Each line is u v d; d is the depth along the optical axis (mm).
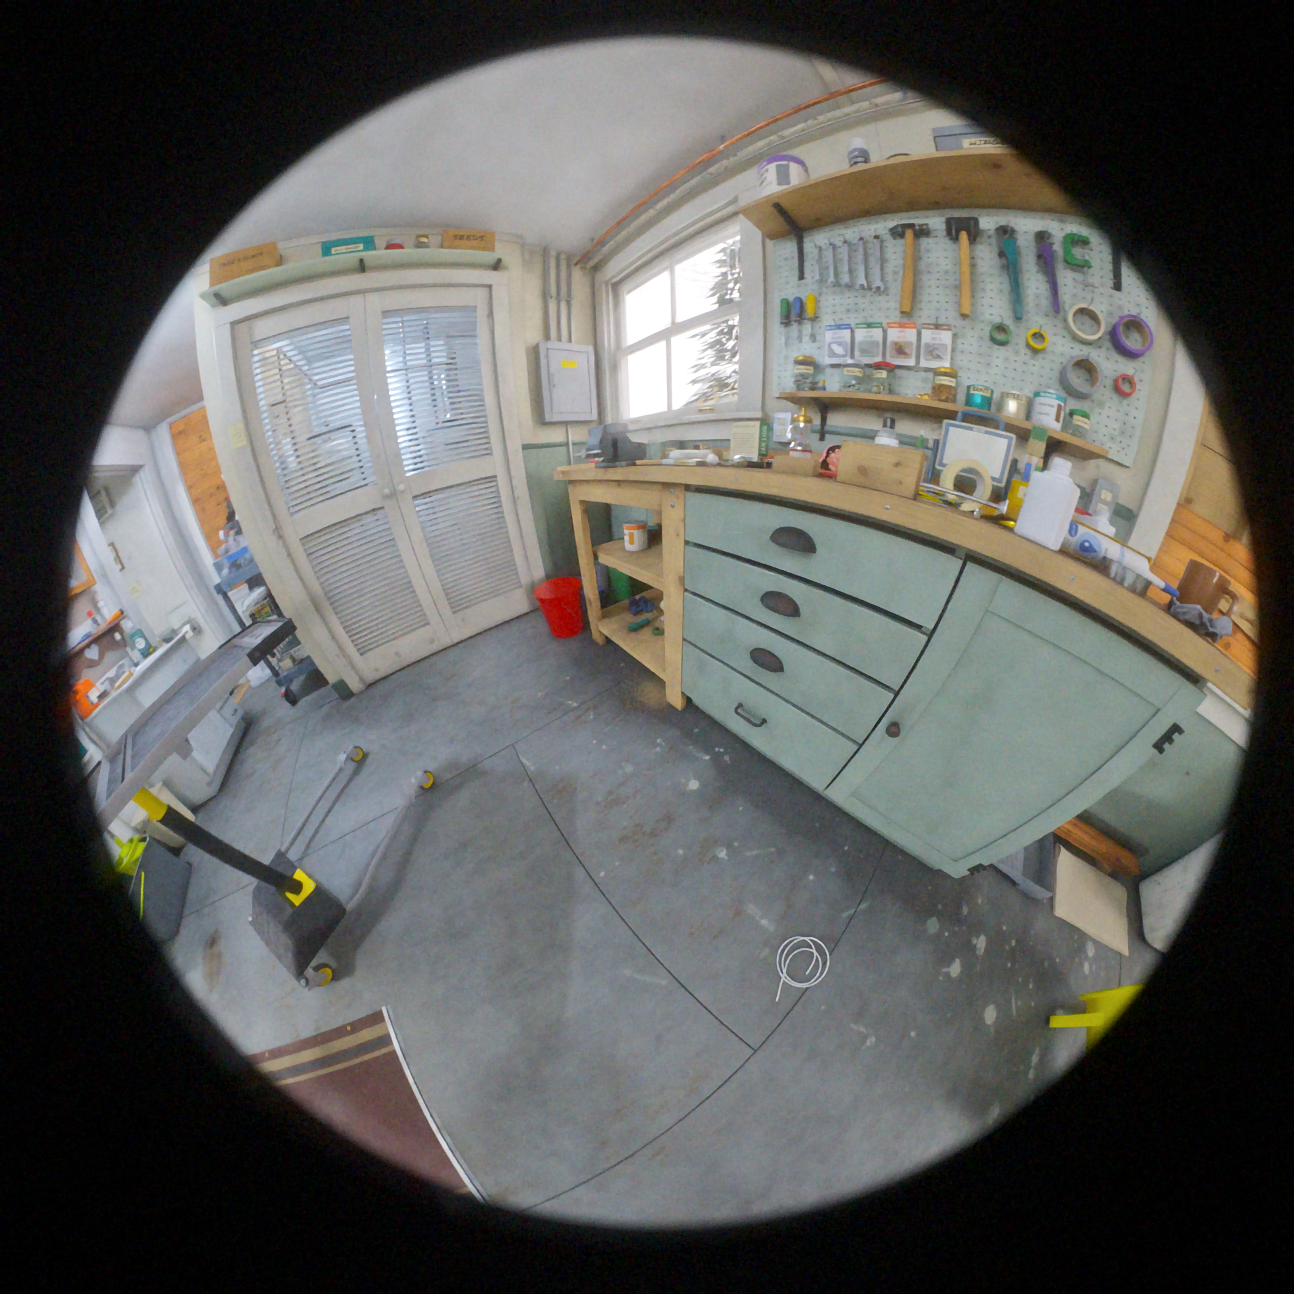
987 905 340
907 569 365
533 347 1111
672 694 1129
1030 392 260
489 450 1240
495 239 570
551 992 356
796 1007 310
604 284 1011
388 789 745
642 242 715
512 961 403
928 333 360
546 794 830
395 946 339
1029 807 248
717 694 901
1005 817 291
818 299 516
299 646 1035
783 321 617
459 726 1042
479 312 792
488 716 1100
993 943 246
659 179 379
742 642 728
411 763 858
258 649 289
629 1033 290
